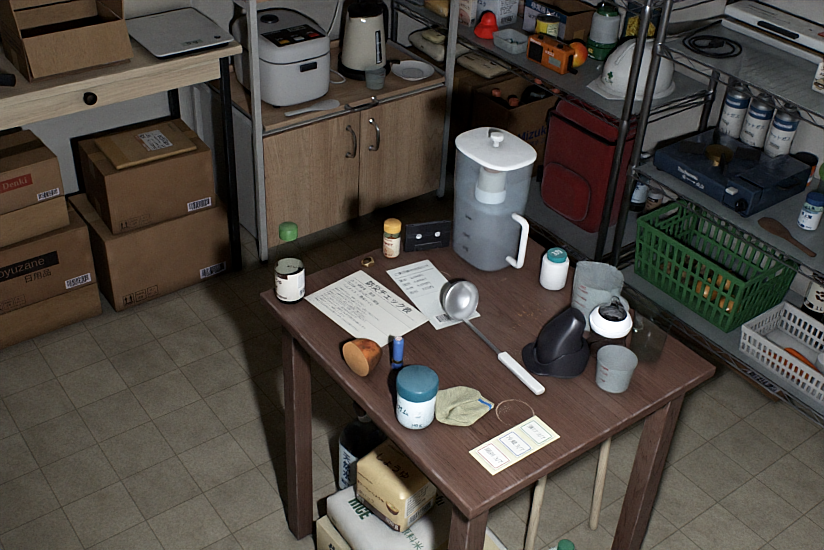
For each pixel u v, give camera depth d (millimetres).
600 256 3025
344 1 3404
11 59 2493
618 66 2866
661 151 2737
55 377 2671
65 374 2682
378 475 1991
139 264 2880
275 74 2915
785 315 3031
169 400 2616
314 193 3149
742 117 2851
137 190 2764
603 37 3062
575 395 1675
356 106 3116
